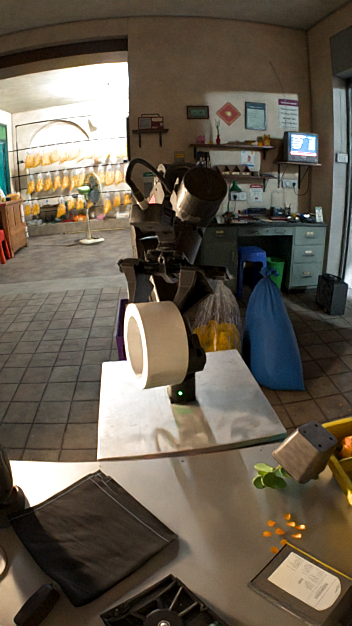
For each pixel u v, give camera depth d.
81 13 2.375
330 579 0.266
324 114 2.940
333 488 0.413
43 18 2.321
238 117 3.161
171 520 0.388
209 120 3.148
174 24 2.682
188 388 0.675
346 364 2.127
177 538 0.360
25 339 2.587
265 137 3.175
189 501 0.418
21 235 5.770
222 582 0.296
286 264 3.353
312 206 3.562
